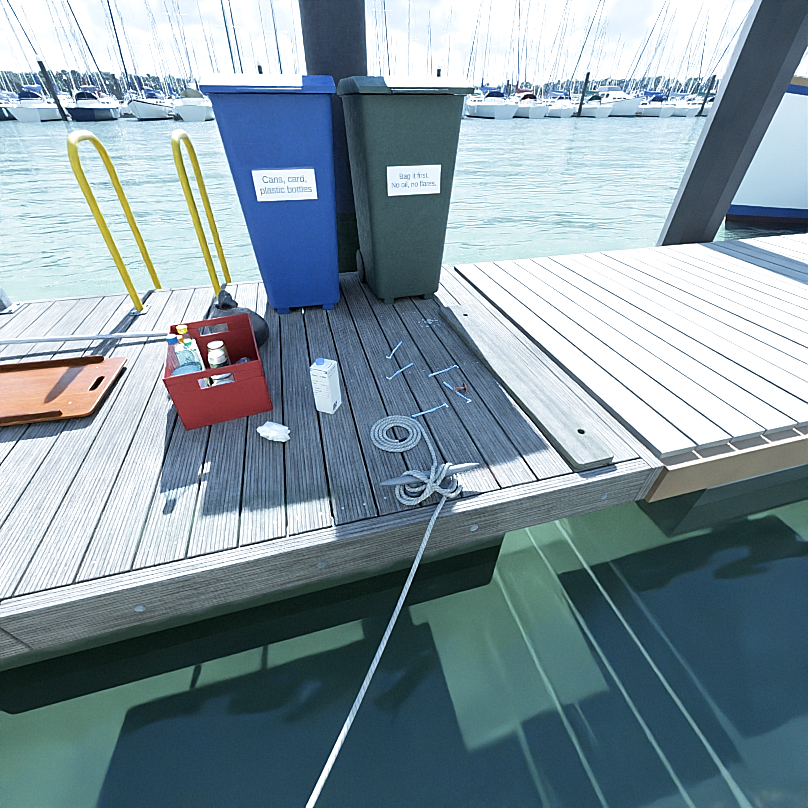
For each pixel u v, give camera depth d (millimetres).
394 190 1781
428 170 1776
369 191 1785
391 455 1242
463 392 1512
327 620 1553
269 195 1680
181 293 2289
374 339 1848
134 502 1095
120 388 1532
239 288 2352
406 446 1263
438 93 1571
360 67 2041
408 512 1068
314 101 1515
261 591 1048
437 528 1085
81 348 1778
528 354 1741
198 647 1419
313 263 1922
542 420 1332
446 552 1467
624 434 1320
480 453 1260
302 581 1071
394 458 1231
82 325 1961
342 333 1897
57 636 936
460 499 1104
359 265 2375
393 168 1730
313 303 2059
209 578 953
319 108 1532
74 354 1736
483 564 1611
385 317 2039
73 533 1015
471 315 1989
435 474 1098
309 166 1652
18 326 1951
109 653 1291
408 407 1436
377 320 2028
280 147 1586
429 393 1507
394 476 1172
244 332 1611
